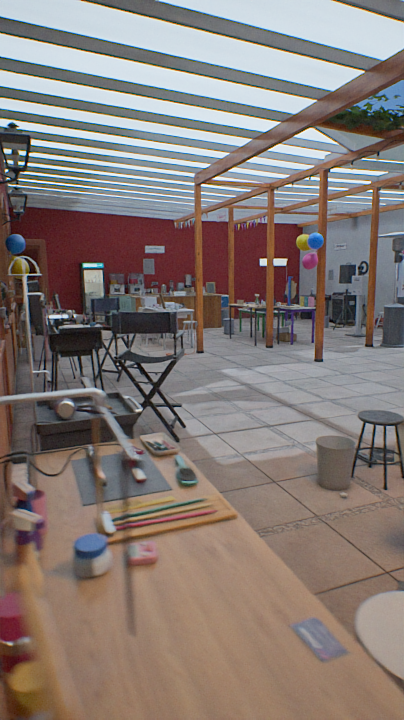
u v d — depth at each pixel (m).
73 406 1.907
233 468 3.432
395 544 2.442
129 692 0.731
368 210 12.308
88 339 4.122
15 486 1.049
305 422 4.473
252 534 1.172
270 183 8.504
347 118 5.366
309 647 0.813
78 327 3.836
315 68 4.266
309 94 4.635
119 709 0.703
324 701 0.711
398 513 2.757
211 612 0.903
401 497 2.956
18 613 0.611
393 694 0.722
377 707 0.700
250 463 3.519
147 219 13.683
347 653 0.801
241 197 9.640
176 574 1.019
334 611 1.964
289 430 4.250
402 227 11.424
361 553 2.369
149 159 7.626
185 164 7.858
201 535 1.171
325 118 4.685
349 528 2.602
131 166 8.131
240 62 4.206
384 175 8.347
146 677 0.758
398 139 5.616
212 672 0.766
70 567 1.049
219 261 14.698
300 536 2.530
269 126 5.849
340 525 2.634
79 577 1.013
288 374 6.633
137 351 8.854
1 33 3.649
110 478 1.502
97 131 5.985
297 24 3.566
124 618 0.890
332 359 7.764
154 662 0.788
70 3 3.406
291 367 7.131
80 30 3.769
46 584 0.992
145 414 4.806
